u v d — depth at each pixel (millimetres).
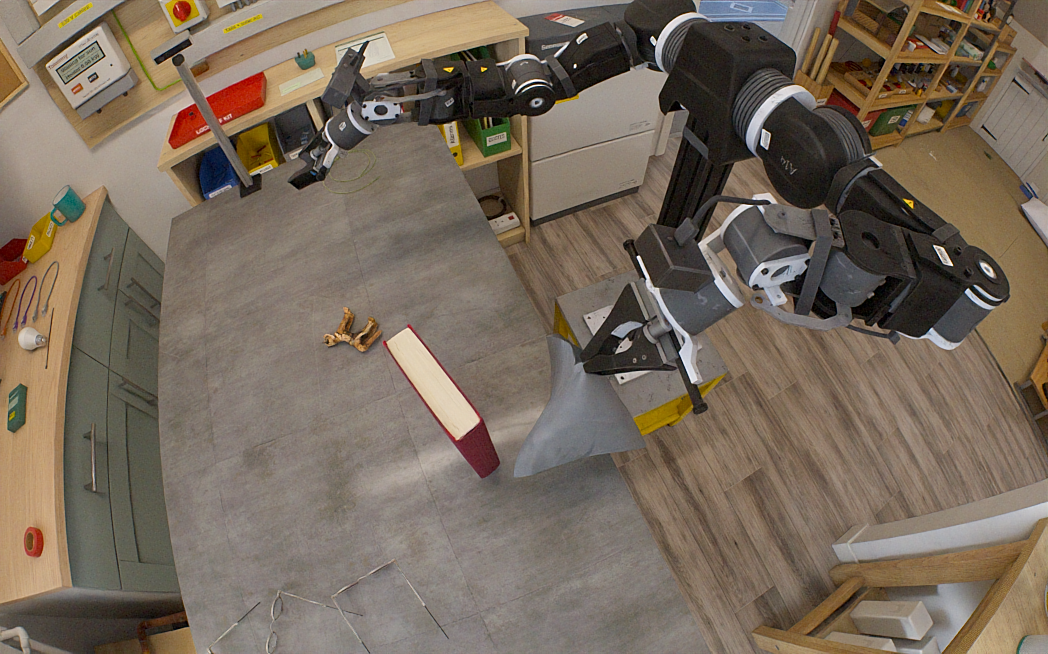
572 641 509
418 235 842
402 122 580
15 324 693
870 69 1844
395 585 547
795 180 399
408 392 688
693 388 338
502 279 787
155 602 793
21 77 532
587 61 544
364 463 633
